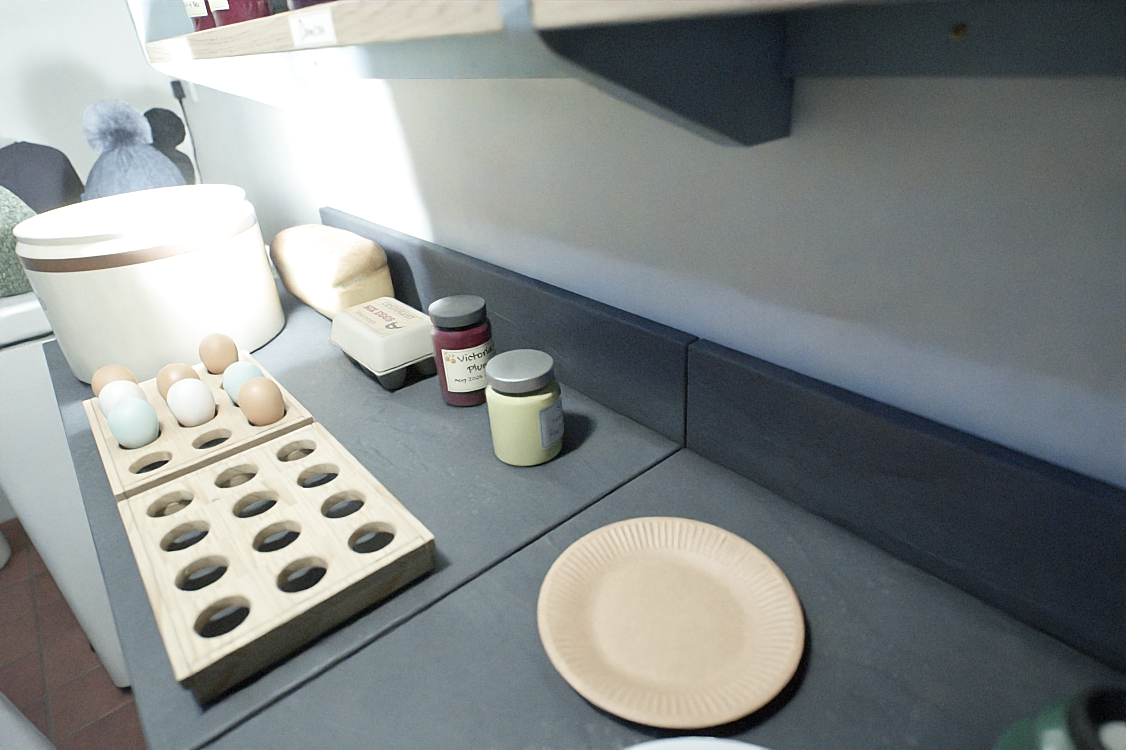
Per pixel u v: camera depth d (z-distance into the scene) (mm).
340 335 827
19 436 1087
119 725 1314
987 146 377
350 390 797
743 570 479
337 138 1102
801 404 514
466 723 398
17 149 1303
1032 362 398
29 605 1631
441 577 508
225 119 1587
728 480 587
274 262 1035
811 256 490
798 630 422
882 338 468
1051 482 391
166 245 796
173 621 445
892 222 435
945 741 366
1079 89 337
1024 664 404
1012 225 381
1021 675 398
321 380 828
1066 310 375
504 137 737
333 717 409
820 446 514
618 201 630
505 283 797
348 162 1101
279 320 976
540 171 708
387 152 976
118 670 1320
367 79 944
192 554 504
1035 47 329
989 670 403
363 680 431
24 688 1411
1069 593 404
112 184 1142
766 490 570
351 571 474
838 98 434
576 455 639
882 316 463
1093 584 392
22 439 1091
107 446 659
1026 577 422
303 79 1076
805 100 452
